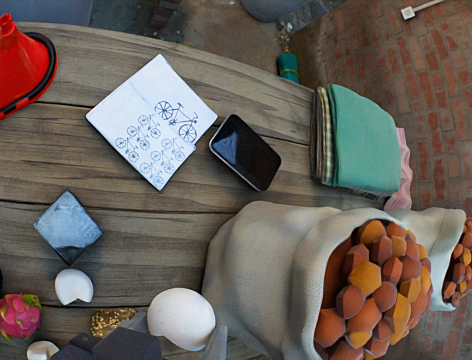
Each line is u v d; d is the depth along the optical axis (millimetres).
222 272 405
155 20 1436
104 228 404
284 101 657
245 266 359
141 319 214
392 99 1386
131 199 436
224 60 570
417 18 1165
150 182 445
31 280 315
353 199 779
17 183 323
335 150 623
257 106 607
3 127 310
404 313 254
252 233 389
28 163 337
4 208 304
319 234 338
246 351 523
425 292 279
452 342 861
